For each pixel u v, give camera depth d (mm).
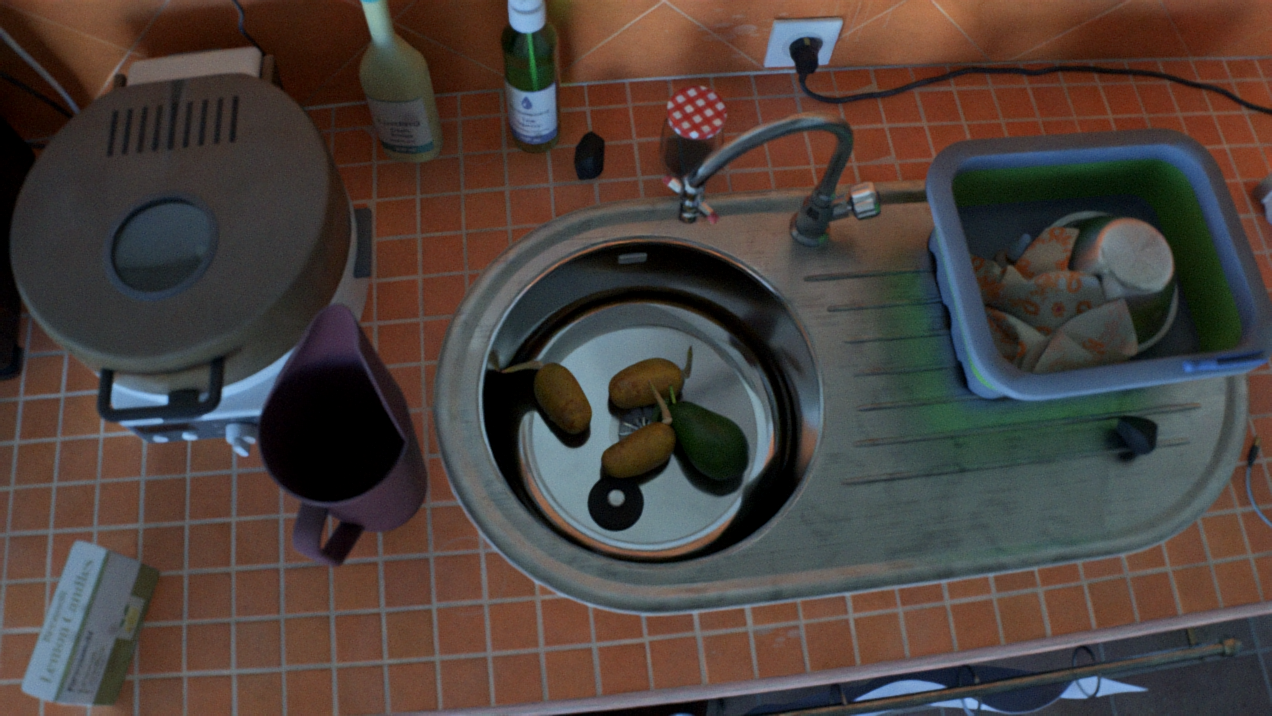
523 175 1154
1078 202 1126
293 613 964
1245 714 1812
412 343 1073
